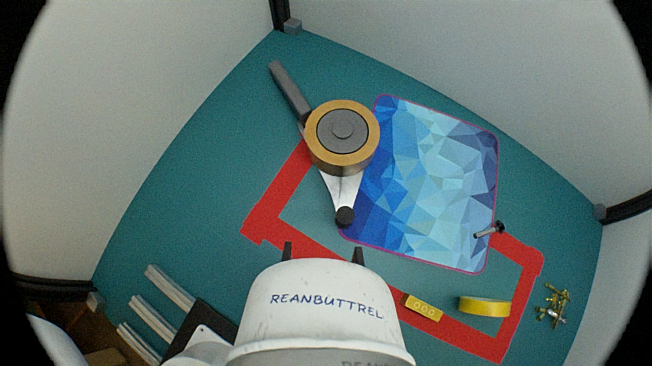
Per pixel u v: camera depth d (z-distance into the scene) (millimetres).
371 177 393
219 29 365
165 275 331
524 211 385
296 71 459
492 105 399
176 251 351
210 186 385
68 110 196
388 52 439
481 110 426
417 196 385
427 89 456
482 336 318
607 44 164
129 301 318
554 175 410
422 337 321
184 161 398
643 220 236
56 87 165
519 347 307
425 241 363
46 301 190
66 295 243
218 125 420
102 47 201
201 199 378
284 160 402
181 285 335
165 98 344
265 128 419
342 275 108
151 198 375
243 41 438
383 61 467
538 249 363
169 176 388
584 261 352
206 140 410
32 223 179
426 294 342
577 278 342
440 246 361
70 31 148
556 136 351
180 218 367
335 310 90
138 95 292
